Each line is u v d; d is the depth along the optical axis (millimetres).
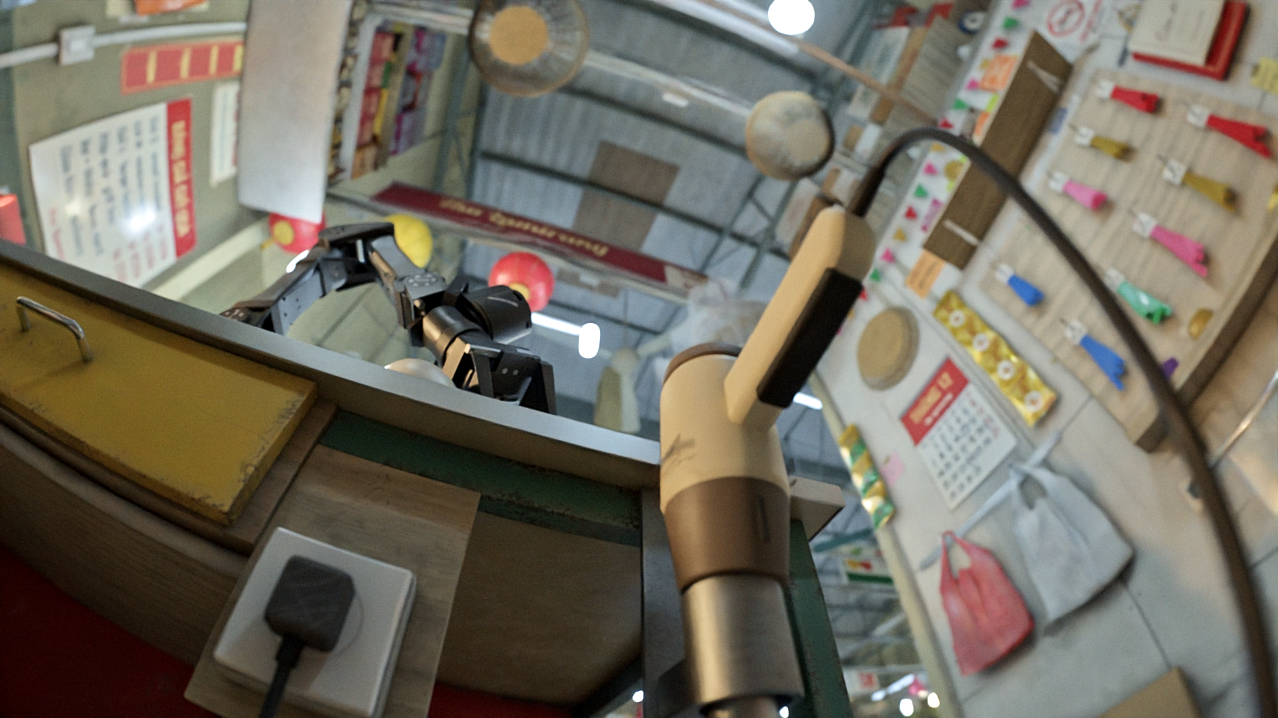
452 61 3246
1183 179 594
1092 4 815
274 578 198
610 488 376
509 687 715
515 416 354
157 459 217
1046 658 752
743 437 264
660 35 3747
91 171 740
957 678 972
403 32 1780
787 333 238
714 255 5628
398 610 215
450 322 504
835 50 3474
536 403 496
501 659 629
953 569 1144
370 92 1755
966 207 1279
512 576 474
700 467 255
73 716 348
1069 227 974
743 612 201
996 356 1177
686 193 5154
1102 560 689
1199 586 460
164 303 299
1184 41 501
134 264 1026
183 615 348
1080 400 890
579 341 3350
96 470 205
